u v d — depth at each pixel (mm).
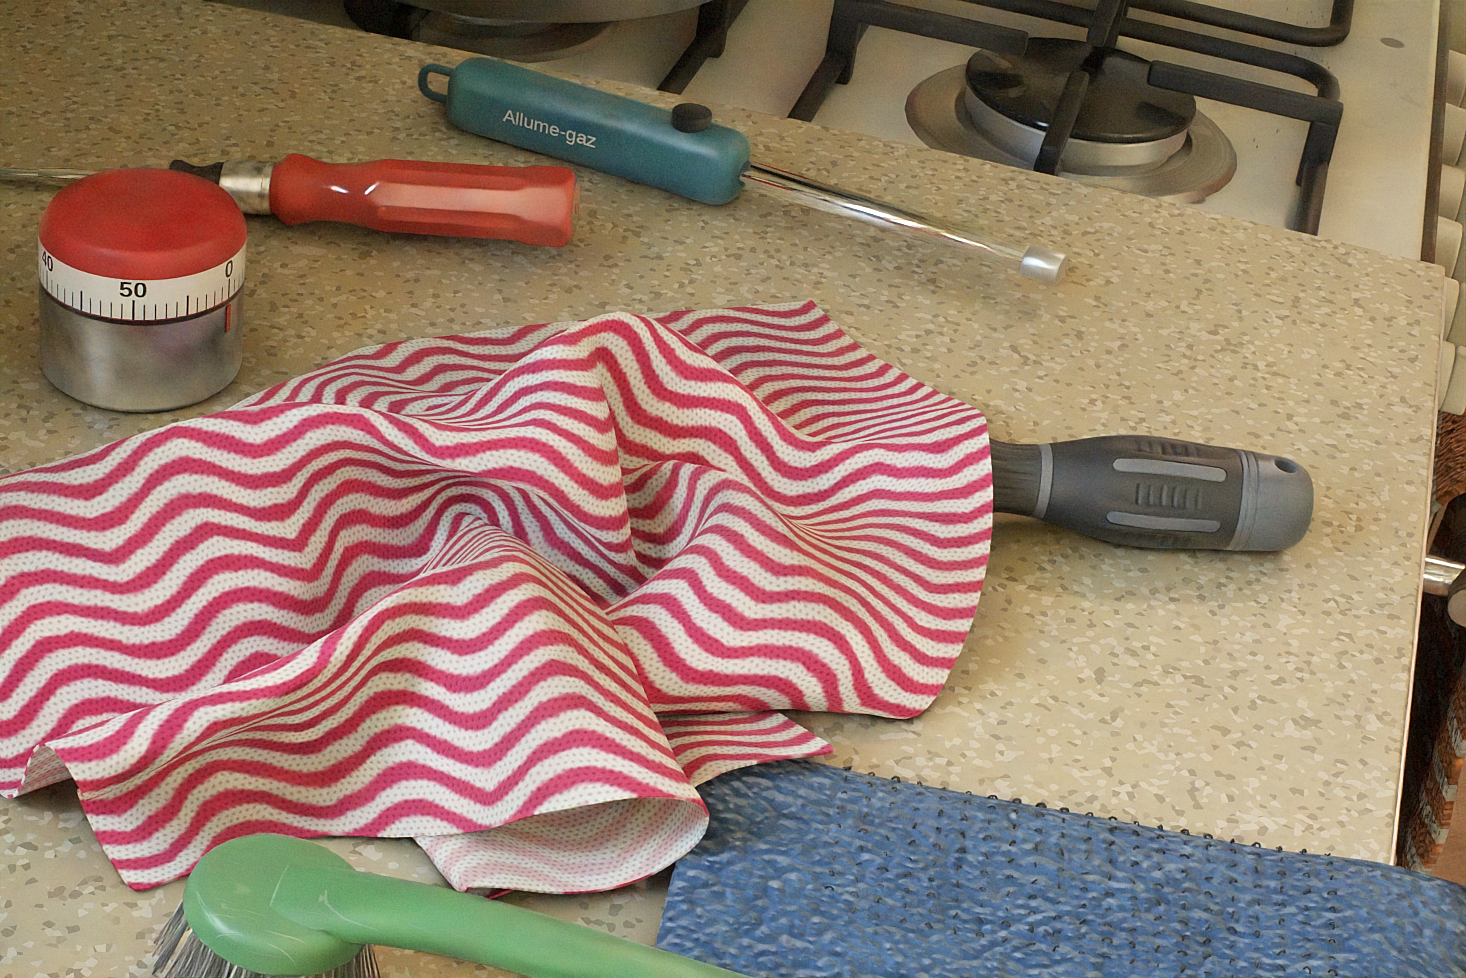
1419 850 1302
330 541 745
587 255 937
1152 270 974
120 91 1008
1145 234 998
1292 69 1221
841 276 944
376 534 761
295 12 1181
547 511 771
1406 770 1409
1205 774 734
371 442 733
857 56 1203
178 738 636
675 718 725
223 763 675
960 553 773
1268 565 823
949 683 756
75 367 818
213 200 818
